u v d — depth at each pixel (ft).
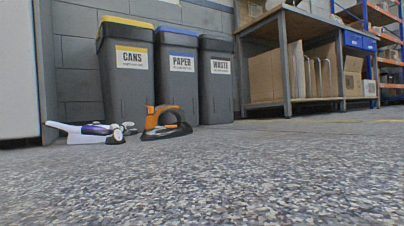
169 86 4.152
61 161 1.481
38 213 0.639
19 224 0.575
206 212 0.573
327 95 6.975
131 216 0.579
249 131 2.728
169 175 0.953
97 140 2.490
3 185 0.970
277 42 7.743
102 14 4.755
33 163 1.475
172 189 0.769
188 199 0.669
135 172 1.046
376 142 1.409
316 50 7.200
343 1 11.146
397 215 0.494
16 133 2.414
